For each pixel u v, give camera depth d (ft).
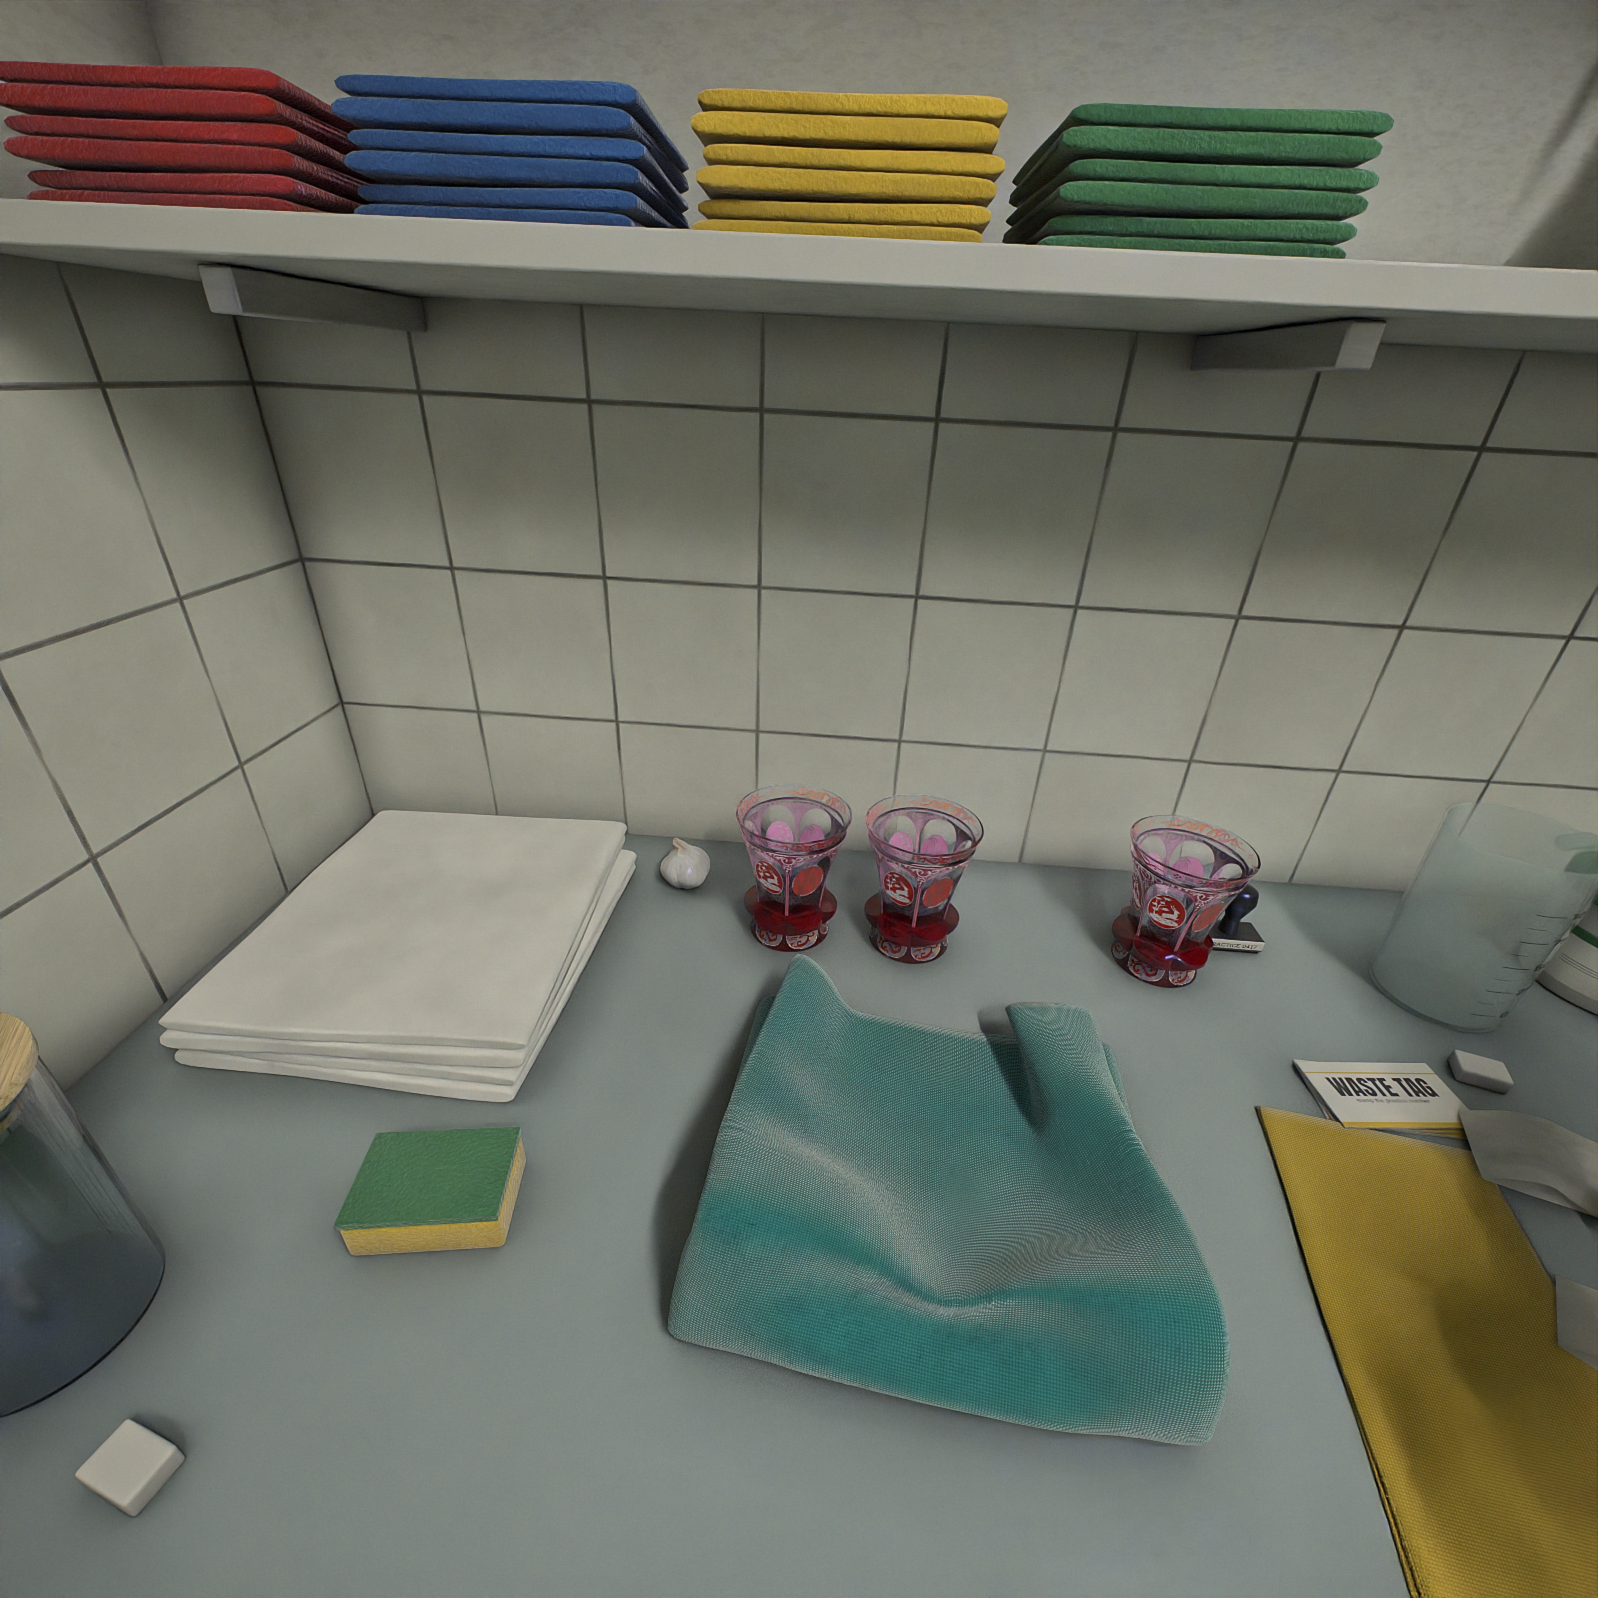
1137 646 2.366
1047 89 1.751
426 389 2.141
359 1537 1.125
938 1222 1.480
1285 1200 1.664
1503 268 1.192
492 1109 1.774
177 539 1.959
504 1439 1.235
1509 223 1.814
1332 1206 1.643
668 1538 1.139
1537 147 1.744
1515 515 2.114
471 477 2.250
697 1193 1.617
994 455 2.127
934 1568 1.124
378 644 2.532
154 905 1.969
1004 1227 1.472
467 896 2.163
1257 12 1.667
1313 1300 1.482
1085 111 1.235
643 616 2.424
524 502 2.275
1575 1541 1.176
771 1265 1.267
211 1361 1.311
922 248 1.228
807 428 2.125
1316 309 1.266
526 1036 1.739
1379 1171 1.723
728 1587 1.096
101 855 1.816
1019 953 2.343
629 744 2.655
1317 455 2.074
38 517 1.622
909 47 1.732
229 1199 1.560
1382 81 1.707
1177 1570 1.134
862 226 1.328
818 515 2.238
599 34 1.756
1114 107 1.228
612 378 2.096
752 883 2.599
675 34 1.747
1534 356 1.932
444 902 2.134
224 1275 1.432
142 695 1.893
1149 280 1.229
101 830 1.812
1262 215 1.294
